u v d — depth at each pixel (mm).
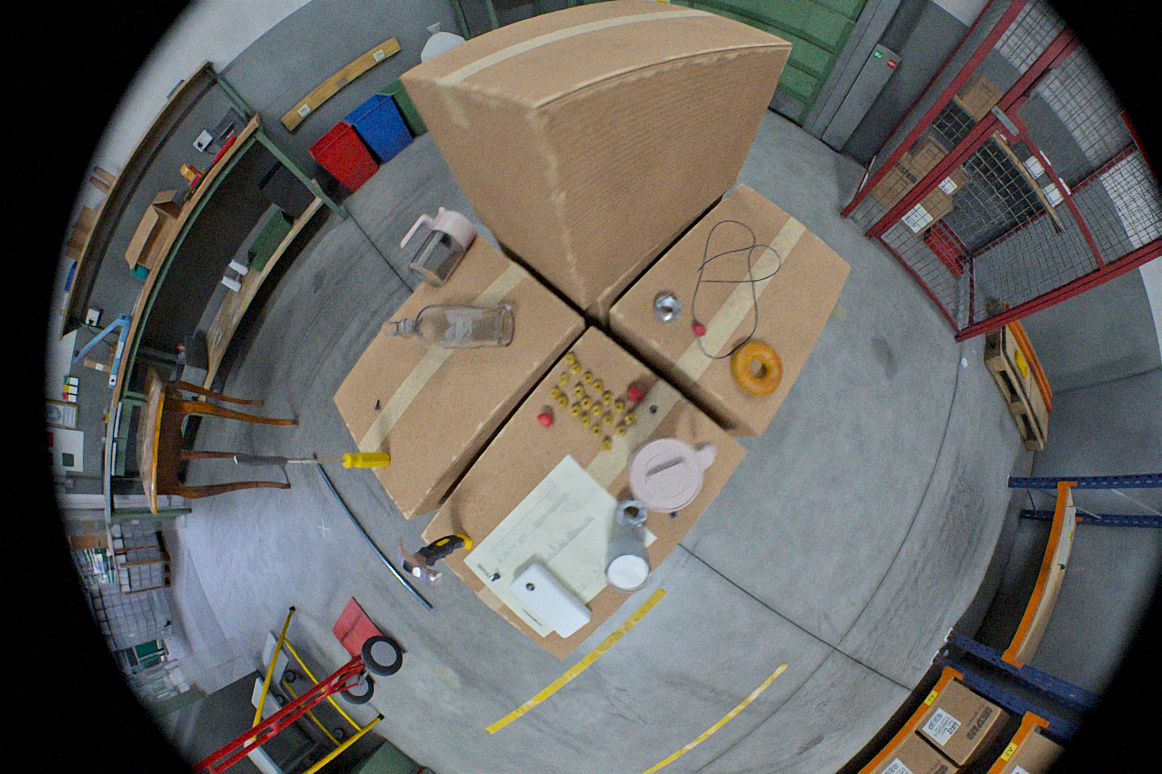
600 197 296
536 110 153
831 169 1321
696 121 287
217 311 894
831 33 686
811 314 517
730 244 548
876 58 632
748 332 506
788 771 564
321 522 862
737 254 543
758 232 558
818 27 700
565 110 167
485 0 766
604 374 488
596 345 498
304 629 704
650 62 171
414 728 630
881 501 906
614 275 496
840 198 1256
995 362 972
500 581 411
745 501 924
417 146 1363
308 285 1131
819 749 593
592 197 286
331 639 717
